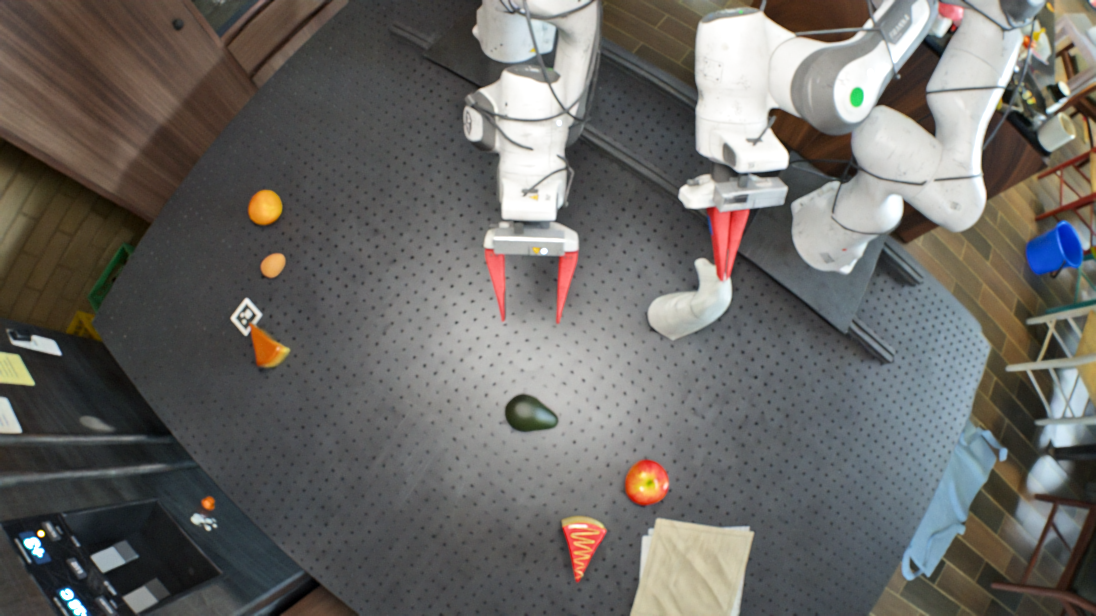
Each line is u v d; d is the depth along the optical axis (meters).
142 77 0.960
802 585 0.815
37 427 0.606
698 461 0.871
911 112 1.383
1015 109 1.069
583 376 0.903
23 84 0.660
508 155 0.602
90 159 0.948
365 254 0.949
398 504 0.853
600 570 0.830
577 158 0.991
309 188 0.979
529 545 0.840
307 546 0.831
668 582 0.821
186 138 1.234
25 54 0.627
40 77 0.690
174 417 0.876
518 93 0.552
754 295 0.935
